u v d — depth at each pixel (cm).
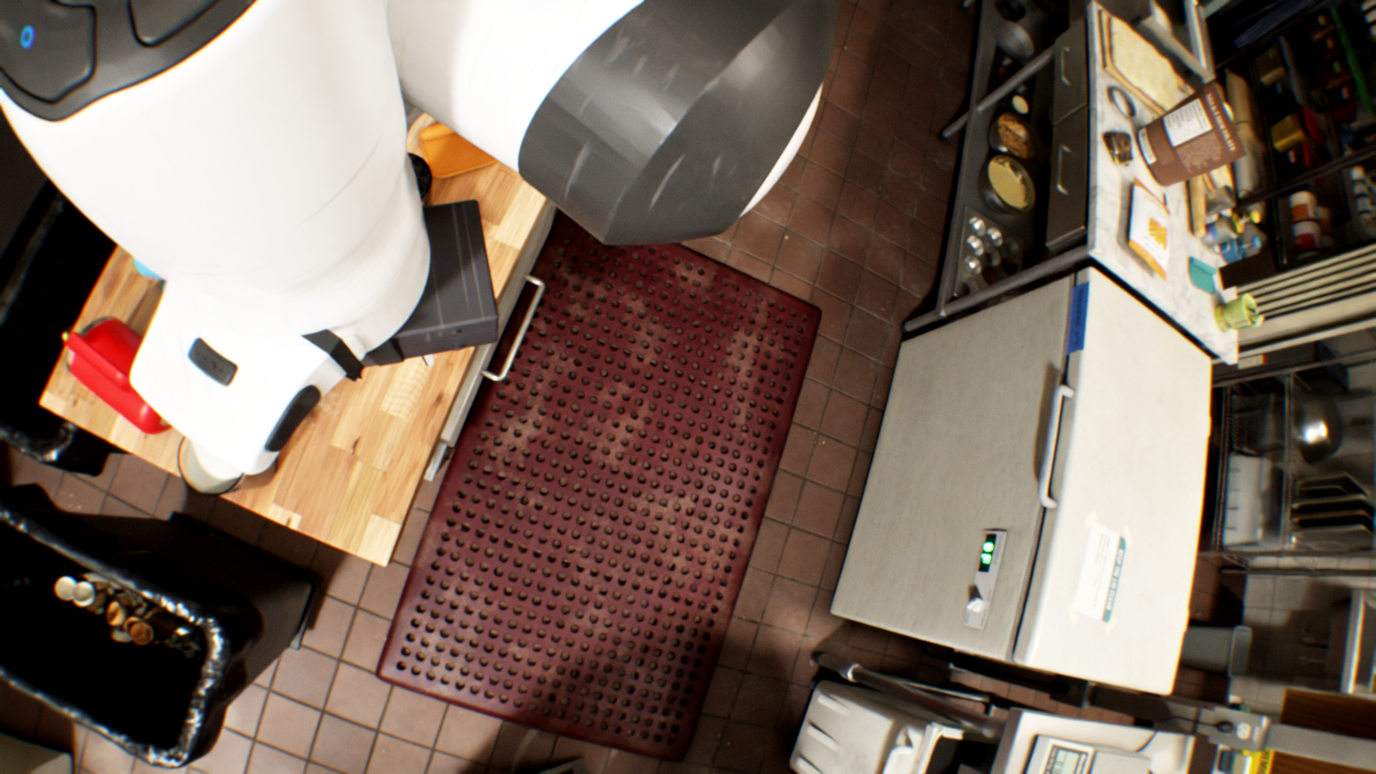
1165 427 135.1
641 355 186.5
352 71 10.8
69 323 84.5
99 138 7.6
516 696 156.1
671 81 13.5
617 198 15.5
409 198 19.0
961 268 196.8
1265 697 215.2
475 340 30.2
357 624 147.7
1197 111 131.4
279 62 8.7
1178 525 131.4
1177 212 149.7
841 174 223.0
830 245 215.3
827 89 229.5
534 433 171.3
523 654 159.1
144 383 18.2
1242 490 237.6
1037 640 110.9
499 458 167.0
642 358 186.6
